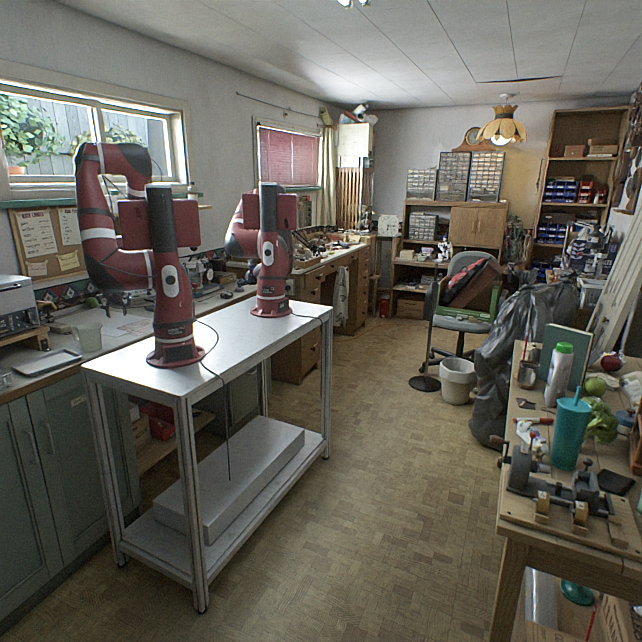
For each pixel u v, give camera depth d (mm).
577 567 1061
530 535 1039
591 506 1070
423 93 3931
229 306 2209
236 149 3240
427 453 2564
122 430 1864
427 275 5067
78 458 1699
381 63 2889
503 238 4526
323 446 2406
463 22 2107
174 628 1572
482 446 2638
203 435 2711
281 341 1812
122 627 1575
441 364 3108
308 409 3023
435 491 2258
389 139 4971
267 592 1707
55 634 1552
